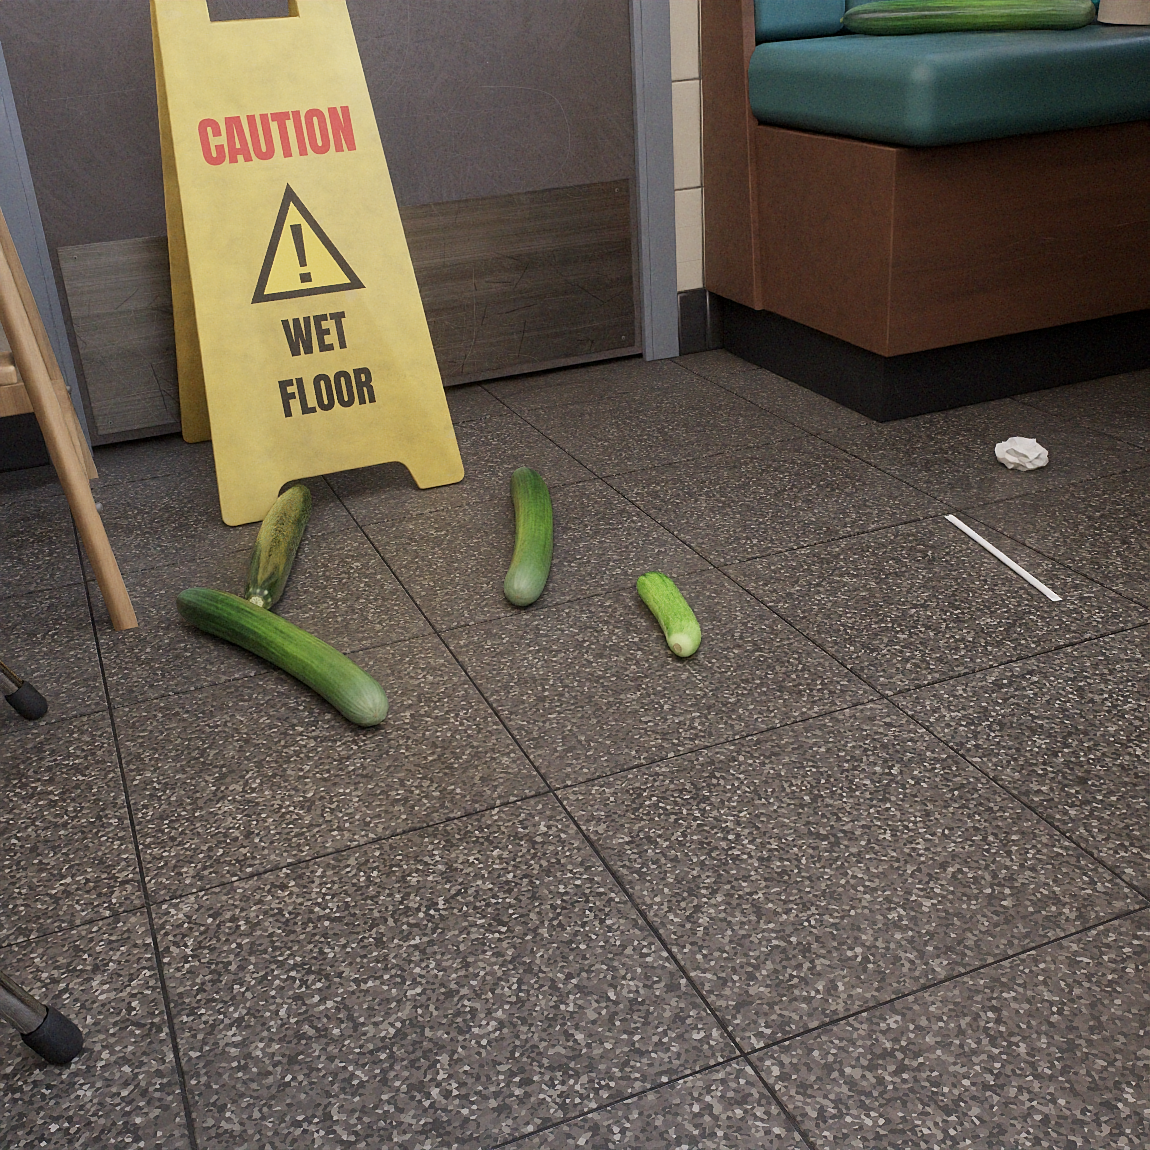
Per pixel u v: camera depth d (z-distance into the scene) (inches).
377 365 63.60
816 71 67.37
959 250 66.51
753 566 55.04
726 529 58.68
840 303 70.00
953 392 71.34
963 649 47.63
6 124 65.27
